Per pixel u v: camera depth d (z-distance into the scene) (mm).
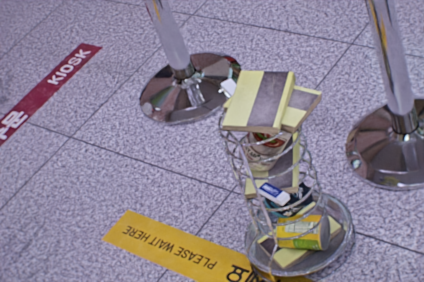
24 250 2157
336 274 1813
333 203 1918
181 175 2199
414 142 1975
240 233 1986
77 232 2151
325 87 2295
